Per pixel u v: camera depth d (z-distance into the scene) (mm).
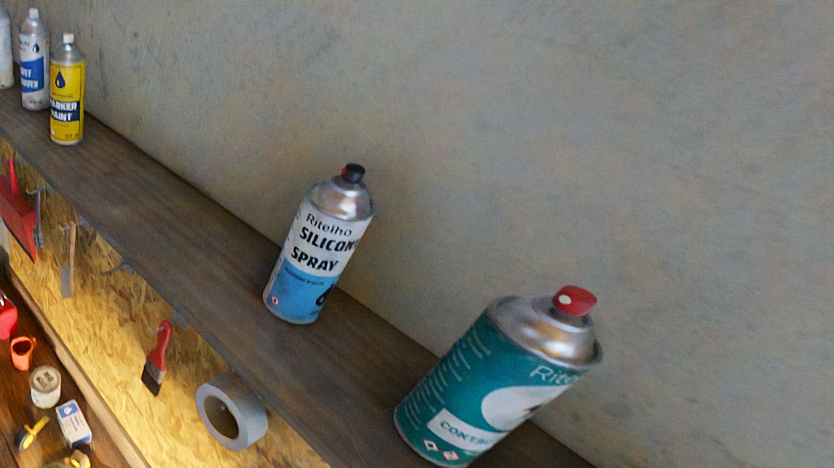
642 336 363
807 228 285
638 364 370
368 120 492
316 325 535
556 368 314
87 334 1355
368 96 484
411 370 488
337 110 518
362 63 479
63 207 1215
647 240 344
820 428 304
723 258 316
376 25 457
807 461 312
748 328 316
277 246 645
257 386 484
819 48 263
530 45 366
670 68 311
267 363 493
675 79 310
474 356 355
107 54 866
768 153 288
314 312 526
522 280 419
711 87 299
